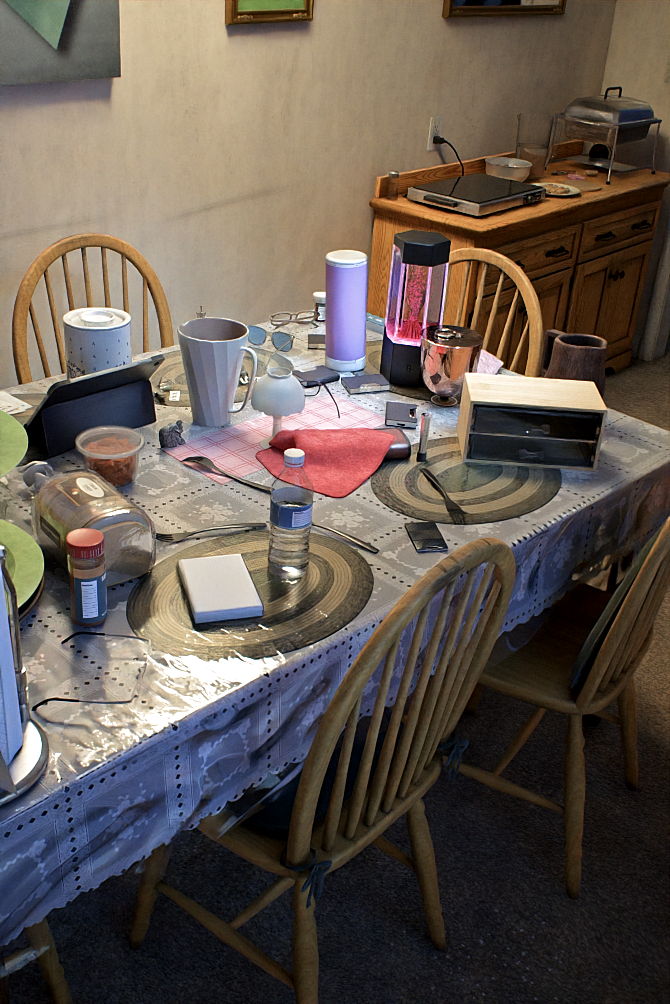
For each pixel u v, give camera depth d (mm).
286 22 3133
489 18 3861
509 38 3997
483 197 3574
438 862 2202
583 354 2210
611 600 1850
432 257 2277
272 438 2085
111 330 2169
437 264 2300
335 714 1367
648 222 4398
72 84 2670
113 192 2883
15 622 1271
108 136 2806
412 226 3640
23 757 1284
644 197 4328
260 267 3421
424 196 3586
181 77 2917
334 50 3324
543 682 2011
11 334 2799
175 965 1948
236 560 1692
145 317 2821
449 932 2051
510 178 3976
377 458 2049
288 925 2041
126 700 1378
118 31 2676
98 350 2176
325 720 1377
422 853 1895
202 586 1621
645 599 1908
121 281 3013
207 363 2080
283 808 1643
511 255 3680
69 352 2199
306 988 1692
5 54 2471
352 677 1355
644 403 4443
